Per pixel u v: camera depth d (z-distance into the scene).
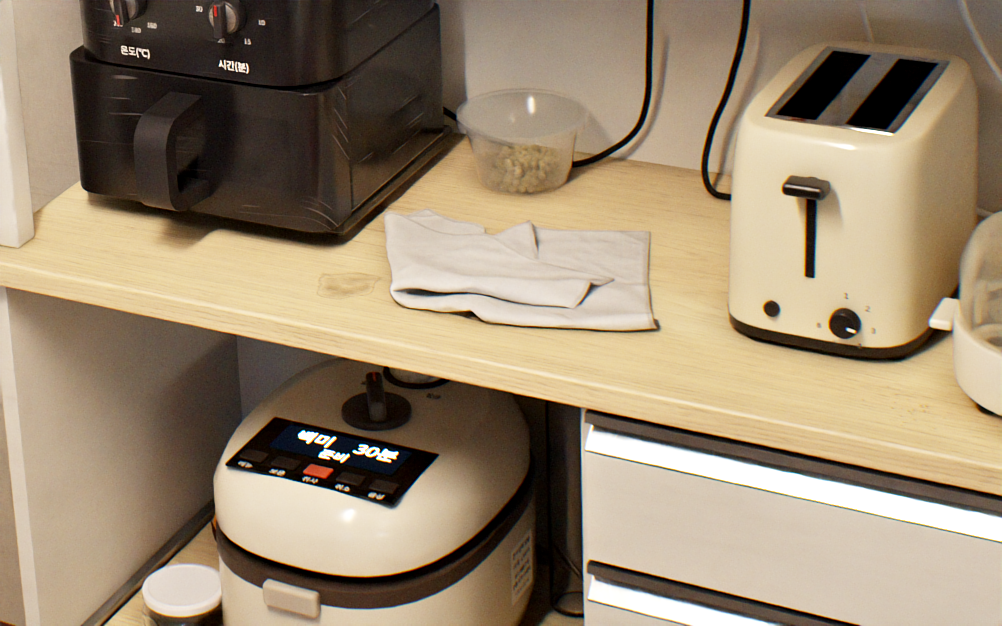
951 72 2.050
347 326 2.108
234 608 2.340
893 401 1.920
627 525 2.013
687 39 2.317
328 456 2.314
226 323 2.163
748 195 1.987
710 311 2.083
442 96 2.402
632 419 1.982
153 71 2.262
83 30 2.308
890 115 2.085
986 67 2.174
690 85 2.331
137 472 2.574
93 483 2.499
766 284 1.998
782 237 1.977
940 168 1.969
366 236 2.274
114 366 2.507
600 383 1.982
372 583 2.253
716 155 2.341
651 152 2.377
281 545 2.264
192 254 2.267
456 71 2.463
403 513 2.235
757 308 2.010
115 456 2.531
